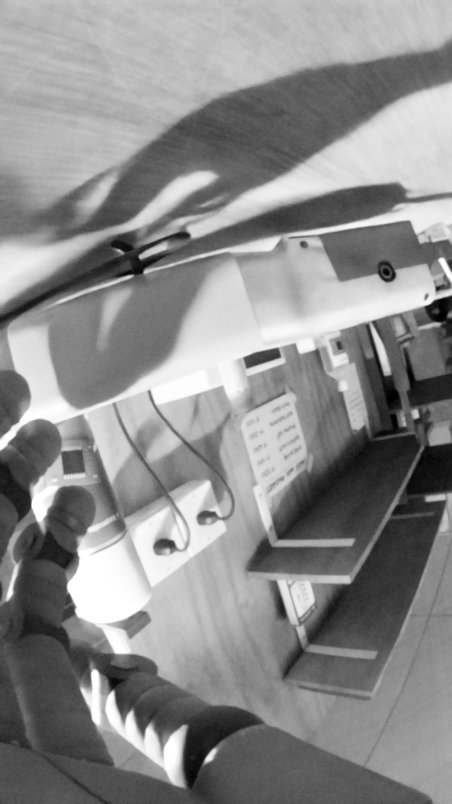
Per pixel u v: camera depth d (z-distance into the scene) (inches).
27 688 2.44
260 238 8.30
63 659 2.93
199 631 22.90
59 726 2.18
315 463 37.31
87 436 9.82
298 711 28.88
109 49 2.03
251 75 2.80
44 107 2.41
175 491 23.19
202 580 24.03
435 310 36.09
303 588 28.72
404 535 44.04
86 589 9.28
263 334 5.62
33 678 2.55
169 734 2.37
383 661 25.82
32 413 5.13
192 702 2.71
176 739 2.26
